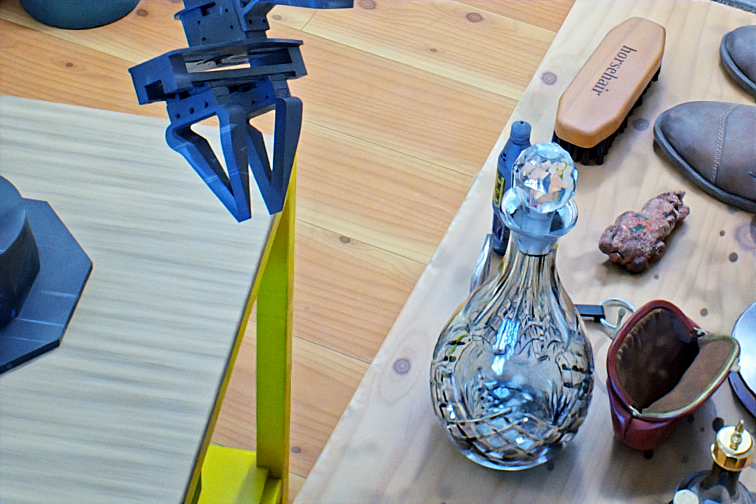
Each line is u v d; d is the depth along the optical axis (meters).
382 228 2.263
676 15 1.521
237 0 1.039
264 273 1.556
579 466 1.104
